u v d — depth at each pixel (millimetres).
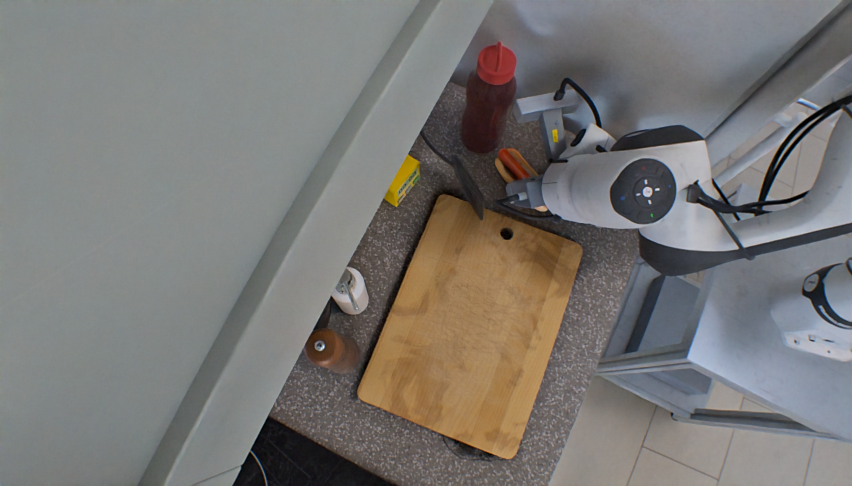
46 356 76
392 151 206
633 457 1500
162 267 100
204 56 84
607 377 1451
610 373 1364
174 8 72
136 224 87
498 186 814
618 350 1465
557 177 594
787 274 935
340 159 157
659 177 472
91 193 73
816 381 877
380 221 797
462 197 808
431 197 809
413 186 815
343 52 138
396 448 690
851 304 743
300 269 162
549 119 646
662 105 714
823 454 1481
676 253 537
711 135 725
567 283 744
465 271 752
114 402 101
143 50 70
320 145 153
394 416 704
